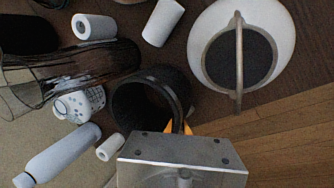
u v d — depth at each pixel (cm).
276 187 118.8
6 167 64.1
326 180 102.3
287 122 97.1
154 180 9.6
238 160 12.7
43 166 34.1
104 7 31.6
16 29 32.2
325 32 20.8
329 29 20.6
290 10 21.3
